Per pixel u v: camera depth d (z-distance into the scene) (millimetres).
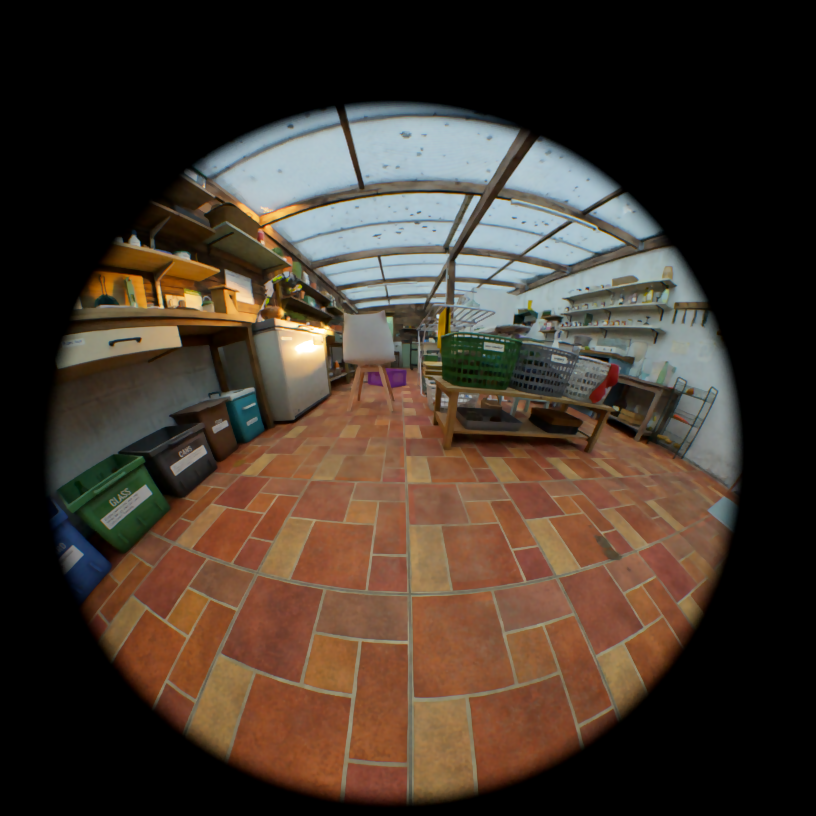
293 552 481
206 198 407
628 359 1334
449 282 2298
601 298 1535
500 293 2514
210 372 1070
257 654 241
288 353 1234
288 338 1201
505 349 893
